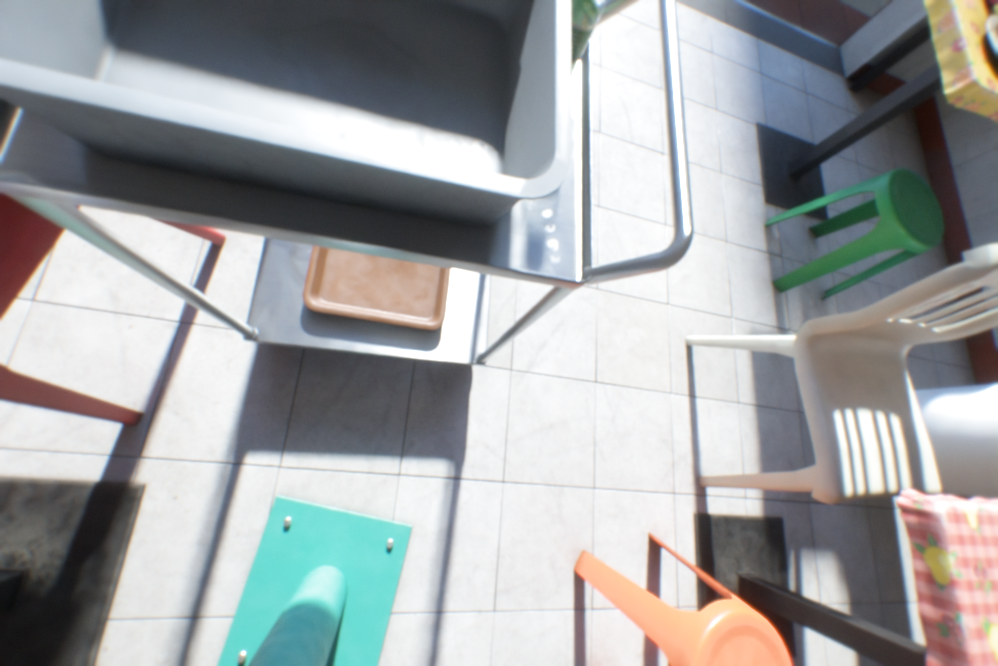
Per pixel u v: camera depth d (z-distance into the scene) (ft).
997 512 2.239
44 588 2.770
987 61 3.536
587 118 1.818
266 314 3.149
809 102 6.824
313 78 1.510
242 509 3.222
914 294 2.833
